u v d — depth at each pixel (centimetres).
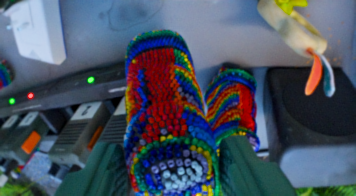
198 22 22.6
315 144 14.8
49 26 23.2
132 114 10.5
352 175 16.2
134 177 7.7
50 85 31.4
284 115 17.9
